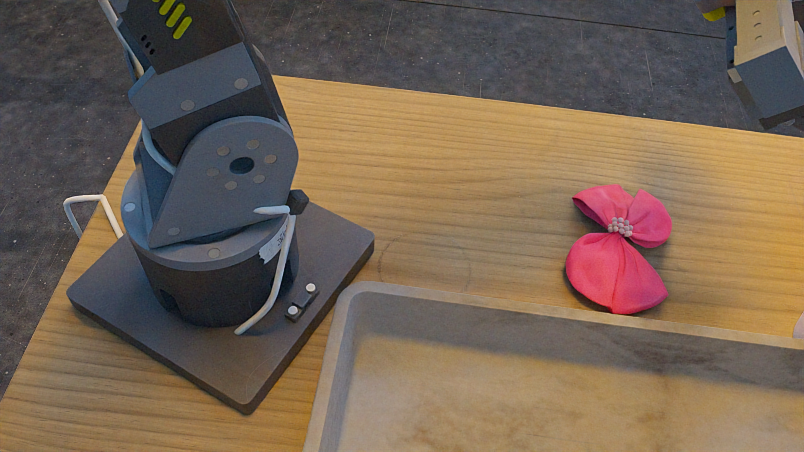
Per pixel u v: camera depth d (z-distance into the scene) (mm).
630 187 513
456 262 463
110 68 1994
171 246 358
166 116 294
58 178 1724
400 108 554
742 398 406
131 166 501
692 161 534
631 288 441
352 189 498
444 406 394
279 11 2202
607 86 2053
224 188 334
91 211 1664
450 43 2142
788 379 402
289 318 410
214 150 313
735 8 329
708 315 446
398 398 396
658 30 2252
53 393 391
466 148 529
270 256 379
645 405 401
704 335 385
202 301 383
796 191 520
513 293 449
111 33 2095
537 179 513
